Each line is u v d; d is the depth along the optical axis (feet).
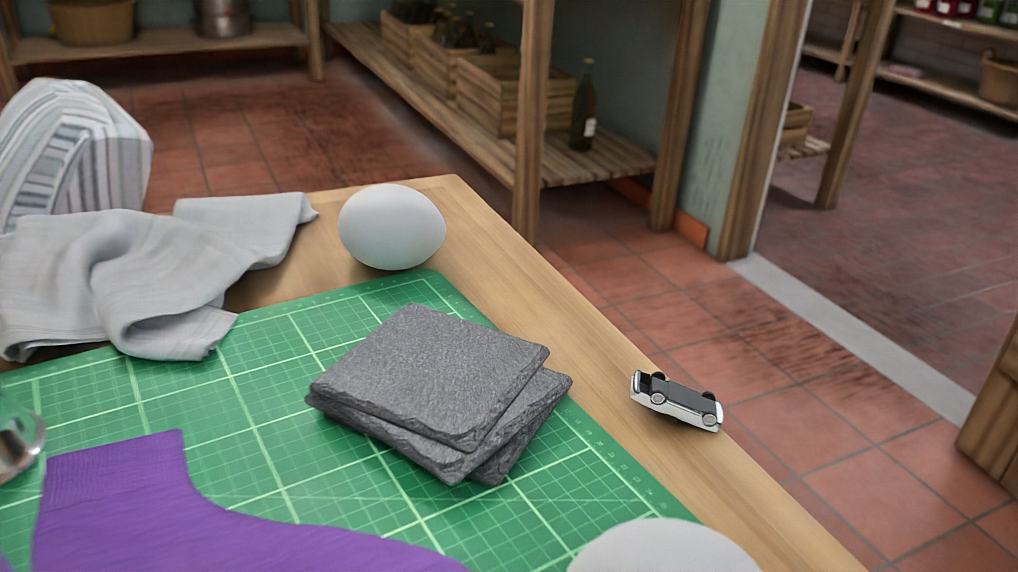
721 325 6.460
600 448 1.246
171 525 1.045
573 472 1.193
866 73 7.986
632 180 8.683
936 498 4.729
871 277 7.392
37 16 11.937
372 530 1.069
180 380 1.346
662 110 7.963
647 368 1.469
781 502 1.167
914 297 7.074
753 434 5.213
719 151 7.253
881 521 4.539
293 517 1.082
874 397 5.652
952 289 7.257
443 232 1.705
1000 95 11.938
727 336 6.311
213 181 8.694
